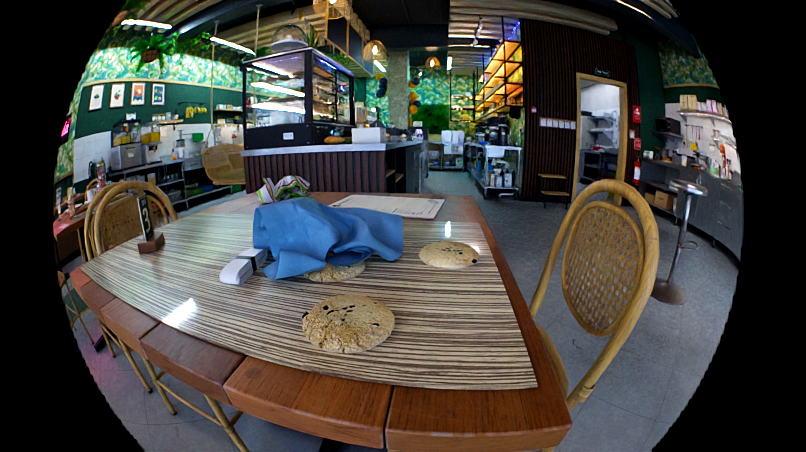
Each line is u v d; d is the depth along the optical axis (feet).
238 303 0.942
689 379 1.912
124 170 8.626
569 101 12.327
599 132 19.499
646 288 1.036
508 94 15.771
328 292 1.062
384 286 1.115
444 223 1.937
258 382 0.603
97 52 5.015
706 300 3.611
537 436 0.457
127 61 8.225
